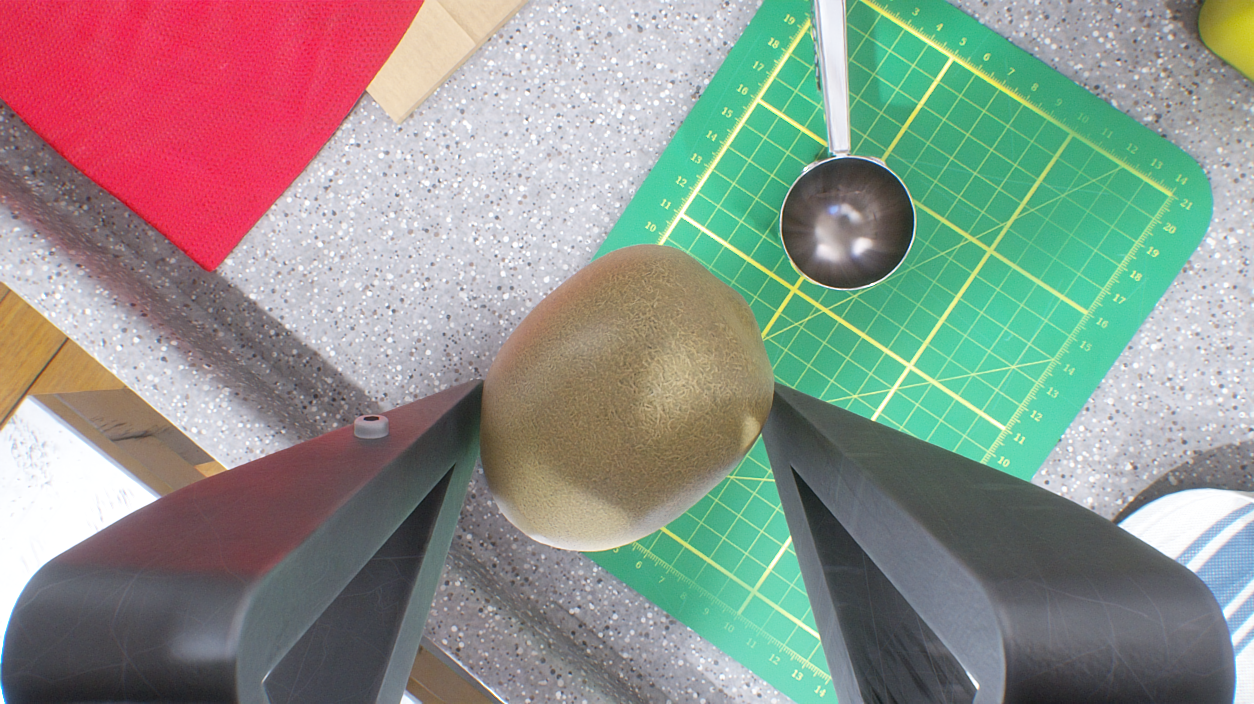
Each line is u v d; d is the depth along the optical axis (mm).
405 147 318
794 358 307
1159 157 297
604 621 315
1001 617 71
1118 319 299
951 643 79
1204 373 299
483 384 144
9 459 428
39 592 71
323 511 87
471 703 449
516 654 287
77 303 296
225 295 324
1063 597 72
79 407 448
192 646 69
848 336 305
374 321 320
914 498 92
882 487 95
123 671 69
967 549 79
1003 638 70
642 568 311
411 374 319
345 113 316
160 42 323
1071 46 302
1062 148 300
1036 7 302
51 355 1296
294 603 79
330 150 320
